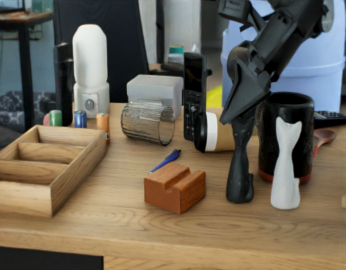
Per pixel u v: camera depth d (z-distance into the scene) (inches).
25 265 30.22
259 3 66.02
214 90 117.09
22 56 116.43
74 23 70.88
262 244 26.46
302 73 65.74
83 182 33.60
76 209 30.10
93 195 31.81
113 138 41.45
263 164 33.46
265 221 28.70
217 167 35.85
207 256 26.36
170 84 45.03
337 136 41.72
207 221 28.72
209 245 26.38
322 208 30.12
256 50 28.51
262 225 28.28
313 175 34.53
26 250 29.96
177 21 202.60
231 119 28.70
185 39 204.09
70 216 29.31
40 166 32.22
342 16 68.15
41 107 66.53
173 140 40.97
